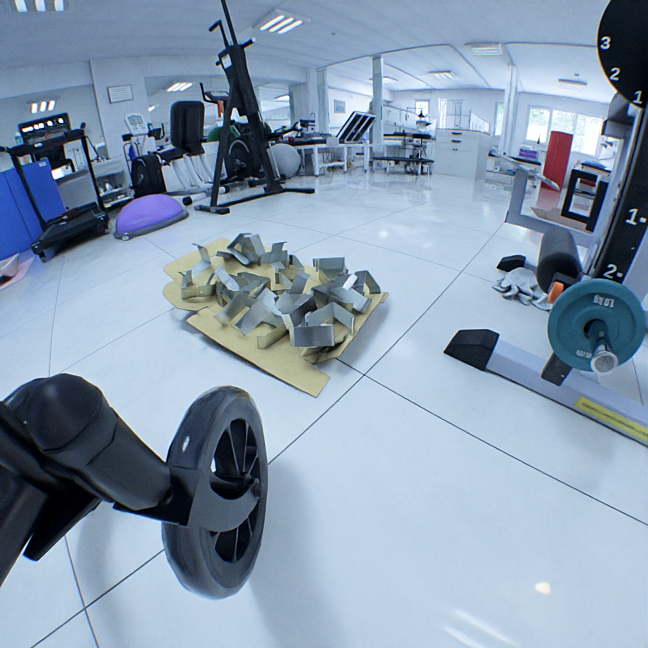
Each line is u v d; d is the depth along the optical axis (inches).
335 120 252.77
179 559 4.95
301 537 10.99
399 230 48.77
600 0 40.55
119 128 113.87
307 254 39.96
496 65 141.29
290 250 41.73
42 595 5.95
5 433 2.46
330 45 138.31
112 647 5.25
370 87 253.95
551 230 19.35
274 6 81.73
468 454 14.11
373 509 12.09
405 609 7.84
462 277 32.63
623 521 8.26
